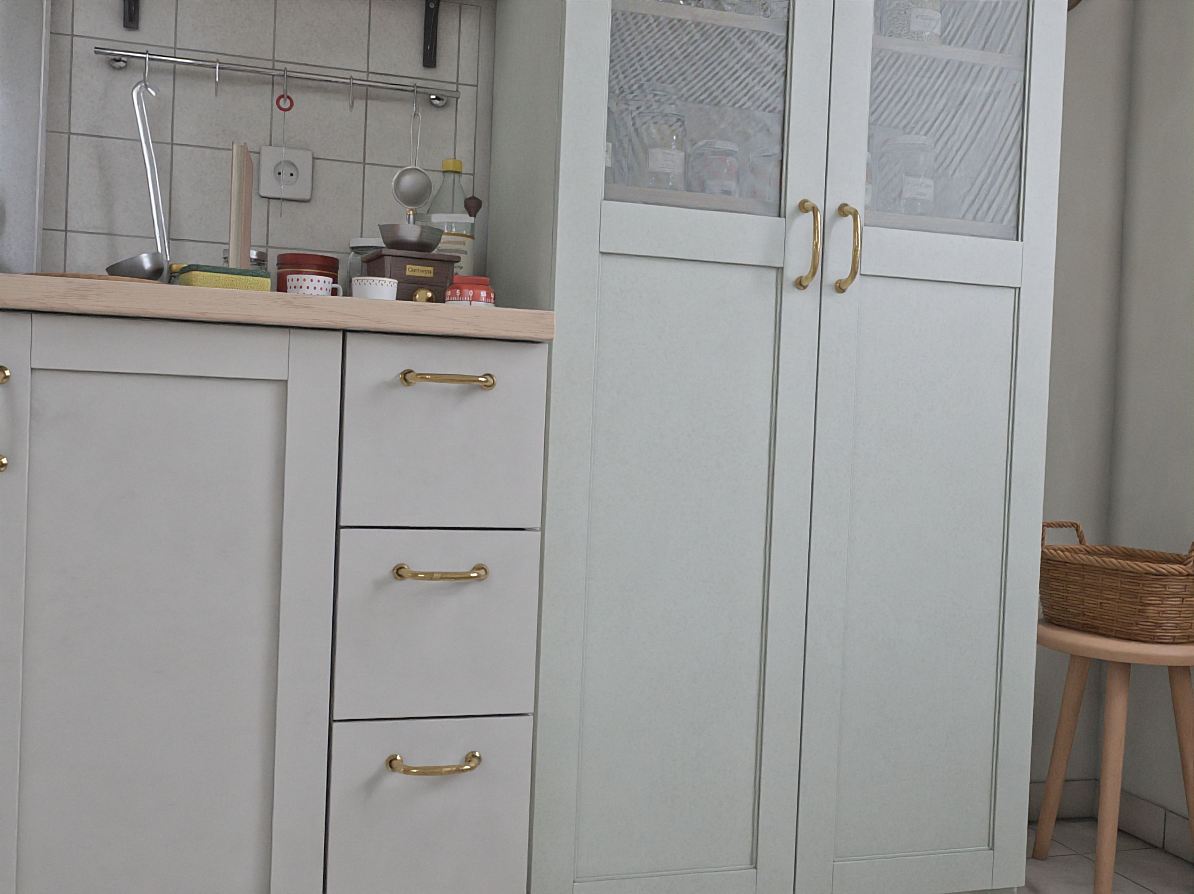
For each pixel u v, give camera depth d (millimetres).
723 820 1711
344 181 1963
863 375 1754
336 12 1950
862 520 1761
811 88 1706
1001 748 1838
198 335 1349
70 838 1333
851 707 1766
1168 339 2299
